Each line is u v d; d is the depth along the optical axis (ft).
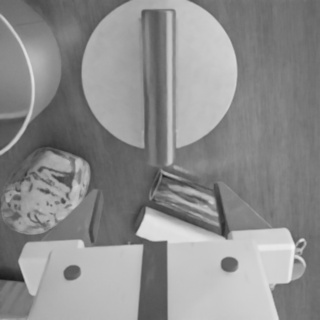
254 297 0.413
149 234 1.329
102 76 1.223
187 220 1.408
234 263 0.447
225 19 1.177
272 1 1.161
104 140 1.304
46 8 1.163
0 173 1.342
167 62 0.989
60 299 0.430
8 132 1.142
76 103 1.261
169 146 1.068
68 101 1.258
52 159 1.138
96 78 1.225
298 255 1.411
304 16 1.175
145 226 1.318
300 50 1.209
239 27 1.185
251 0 1.159
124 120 1.272
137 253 0.479
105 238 1.431
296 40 1.199
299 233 1.429
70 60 1.215
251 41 1.199
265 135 1.302
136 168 1.339
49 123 1.283
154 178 1.352
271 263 0.536
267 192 1.373
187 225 1.371
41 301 0.429
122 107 1.257
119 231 1.422
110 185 1.360
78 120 1.280
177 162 1.332
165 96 1.016
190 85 1.235
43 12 1.167
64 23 1.178
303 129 1.295
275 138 1.305
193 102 1.253
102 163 1.332
